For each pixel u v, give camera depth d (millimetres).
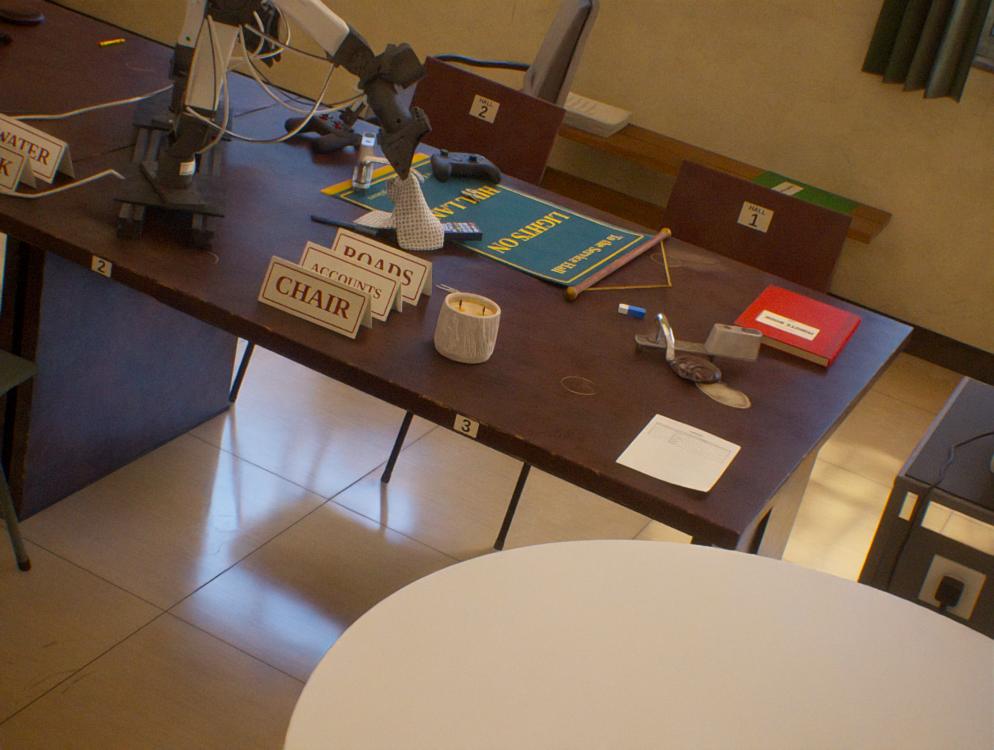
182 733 2864
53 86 3475
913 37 4810
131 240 2842
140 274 2732
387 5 5693
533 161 3901
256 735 2902
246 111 3602
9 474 3340
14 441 3262
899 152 5045
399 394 2568
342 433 3960
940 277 5112
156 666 3014
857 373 3009
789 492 3128
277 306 2720
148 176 2992
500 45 5545
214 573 3319
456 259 3087
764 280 3346
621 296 3099
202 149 2918
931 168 5016
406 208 3079
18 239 3083
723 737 1939
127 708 2892
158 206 2890
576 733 1885
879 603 2298
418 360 2659
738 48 5172
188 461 3689
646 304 3090
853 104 5063
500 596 2107
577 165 5557
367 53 2914
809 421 2773
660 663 2049
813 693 2062
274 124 3563
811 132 5151
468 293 2727
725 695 2017
